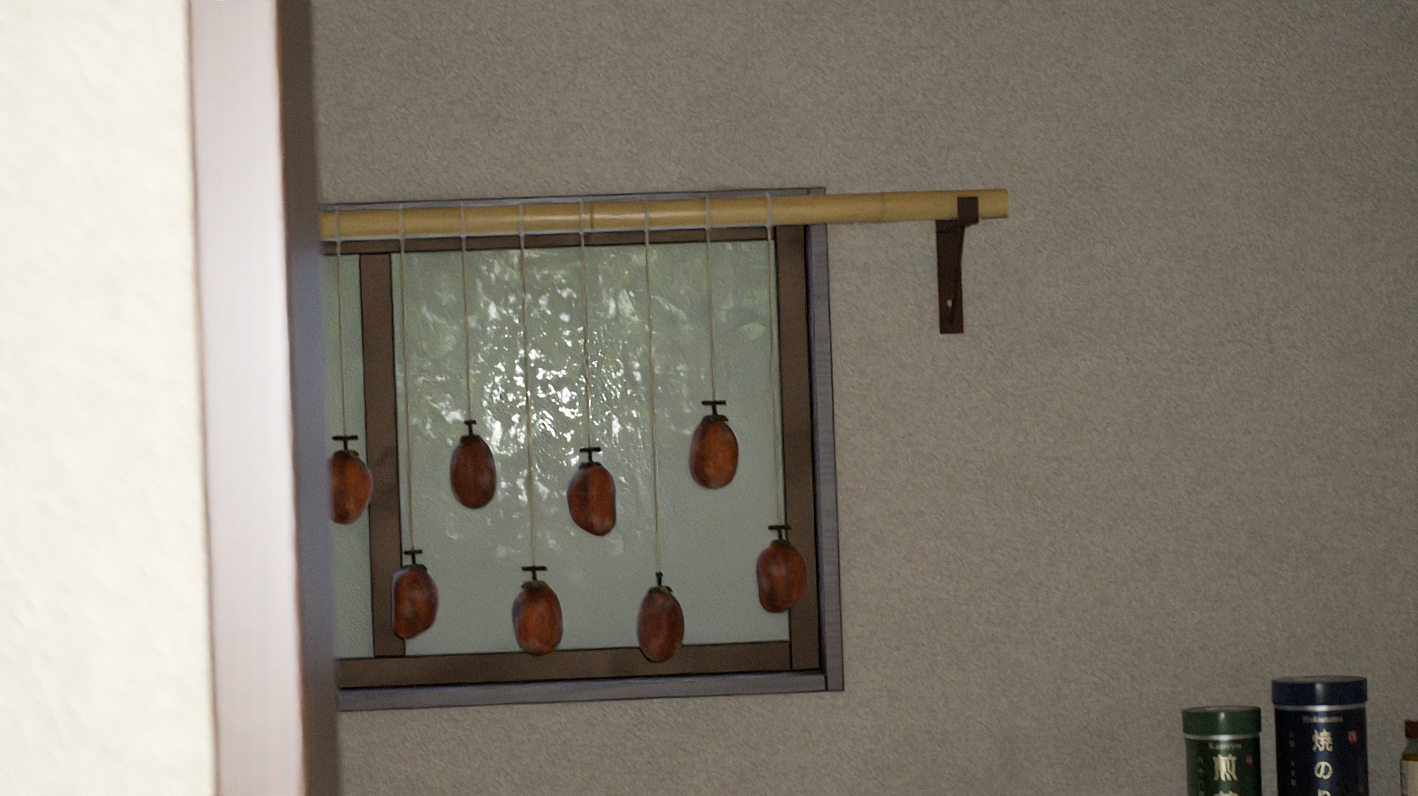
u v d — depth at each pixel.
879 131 3.531
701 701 3.519
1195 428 3.546
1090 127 3.542
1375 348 3.556
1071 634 3.539
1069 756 3.538
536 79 3.513
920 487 3.531
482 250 3.580
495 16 3.511
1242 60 3.550
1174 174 3.546
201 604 0.791
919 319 3.532
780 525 3.372
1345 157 3.555
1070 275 3.540
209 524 0.786
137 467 0.791
